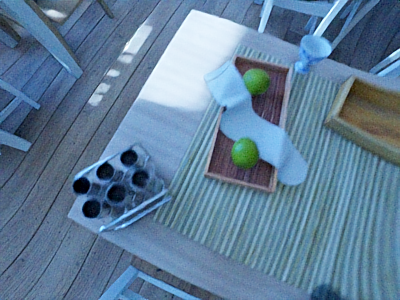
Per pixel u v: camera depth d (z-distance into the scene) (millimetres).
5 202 1216
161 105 554
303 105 548
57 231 1168
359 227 460
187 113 547
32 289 1091
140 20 1603
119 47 1528
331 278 432
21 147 1244
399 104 516
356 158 506
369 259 443
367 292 428
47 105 1399
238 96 523
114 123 1355
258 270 441
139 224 470
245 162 450
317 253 446
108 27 1588
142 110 550
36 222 1182
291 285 431
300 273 435
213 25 629
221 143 510
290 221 467
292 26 1581
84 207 345
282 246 452
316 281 430
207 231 462
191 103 555
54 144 1318
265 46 606
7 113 1225
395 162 489
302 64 562
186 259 449
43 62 1508
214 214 472
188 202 480
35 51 1532
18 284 1100
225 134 515
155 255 451
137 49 1520
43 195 1226
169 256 451
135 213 477
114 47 1529
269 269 439
